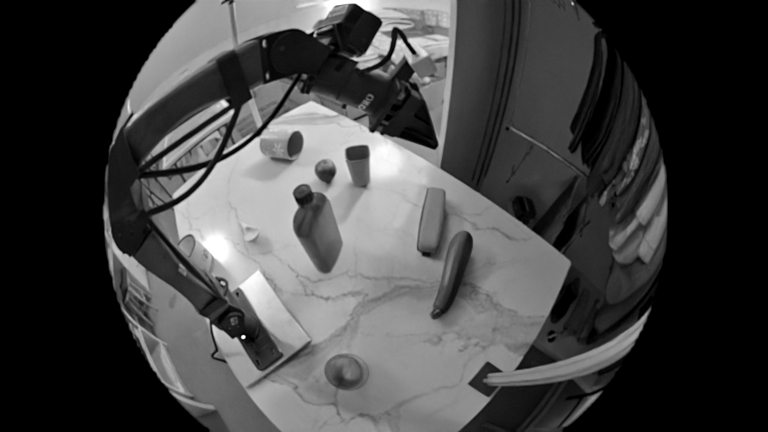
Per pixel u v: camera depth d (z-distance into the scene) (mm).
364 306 462
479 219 582
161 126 121
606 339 684
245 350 366
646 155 221
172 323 1036
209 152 1748
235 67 154
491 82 733
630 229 358
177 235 1535
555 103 772
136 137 95
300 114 935
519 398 815
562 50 567
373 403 335
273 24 2676
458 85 588
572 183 788
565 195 845
